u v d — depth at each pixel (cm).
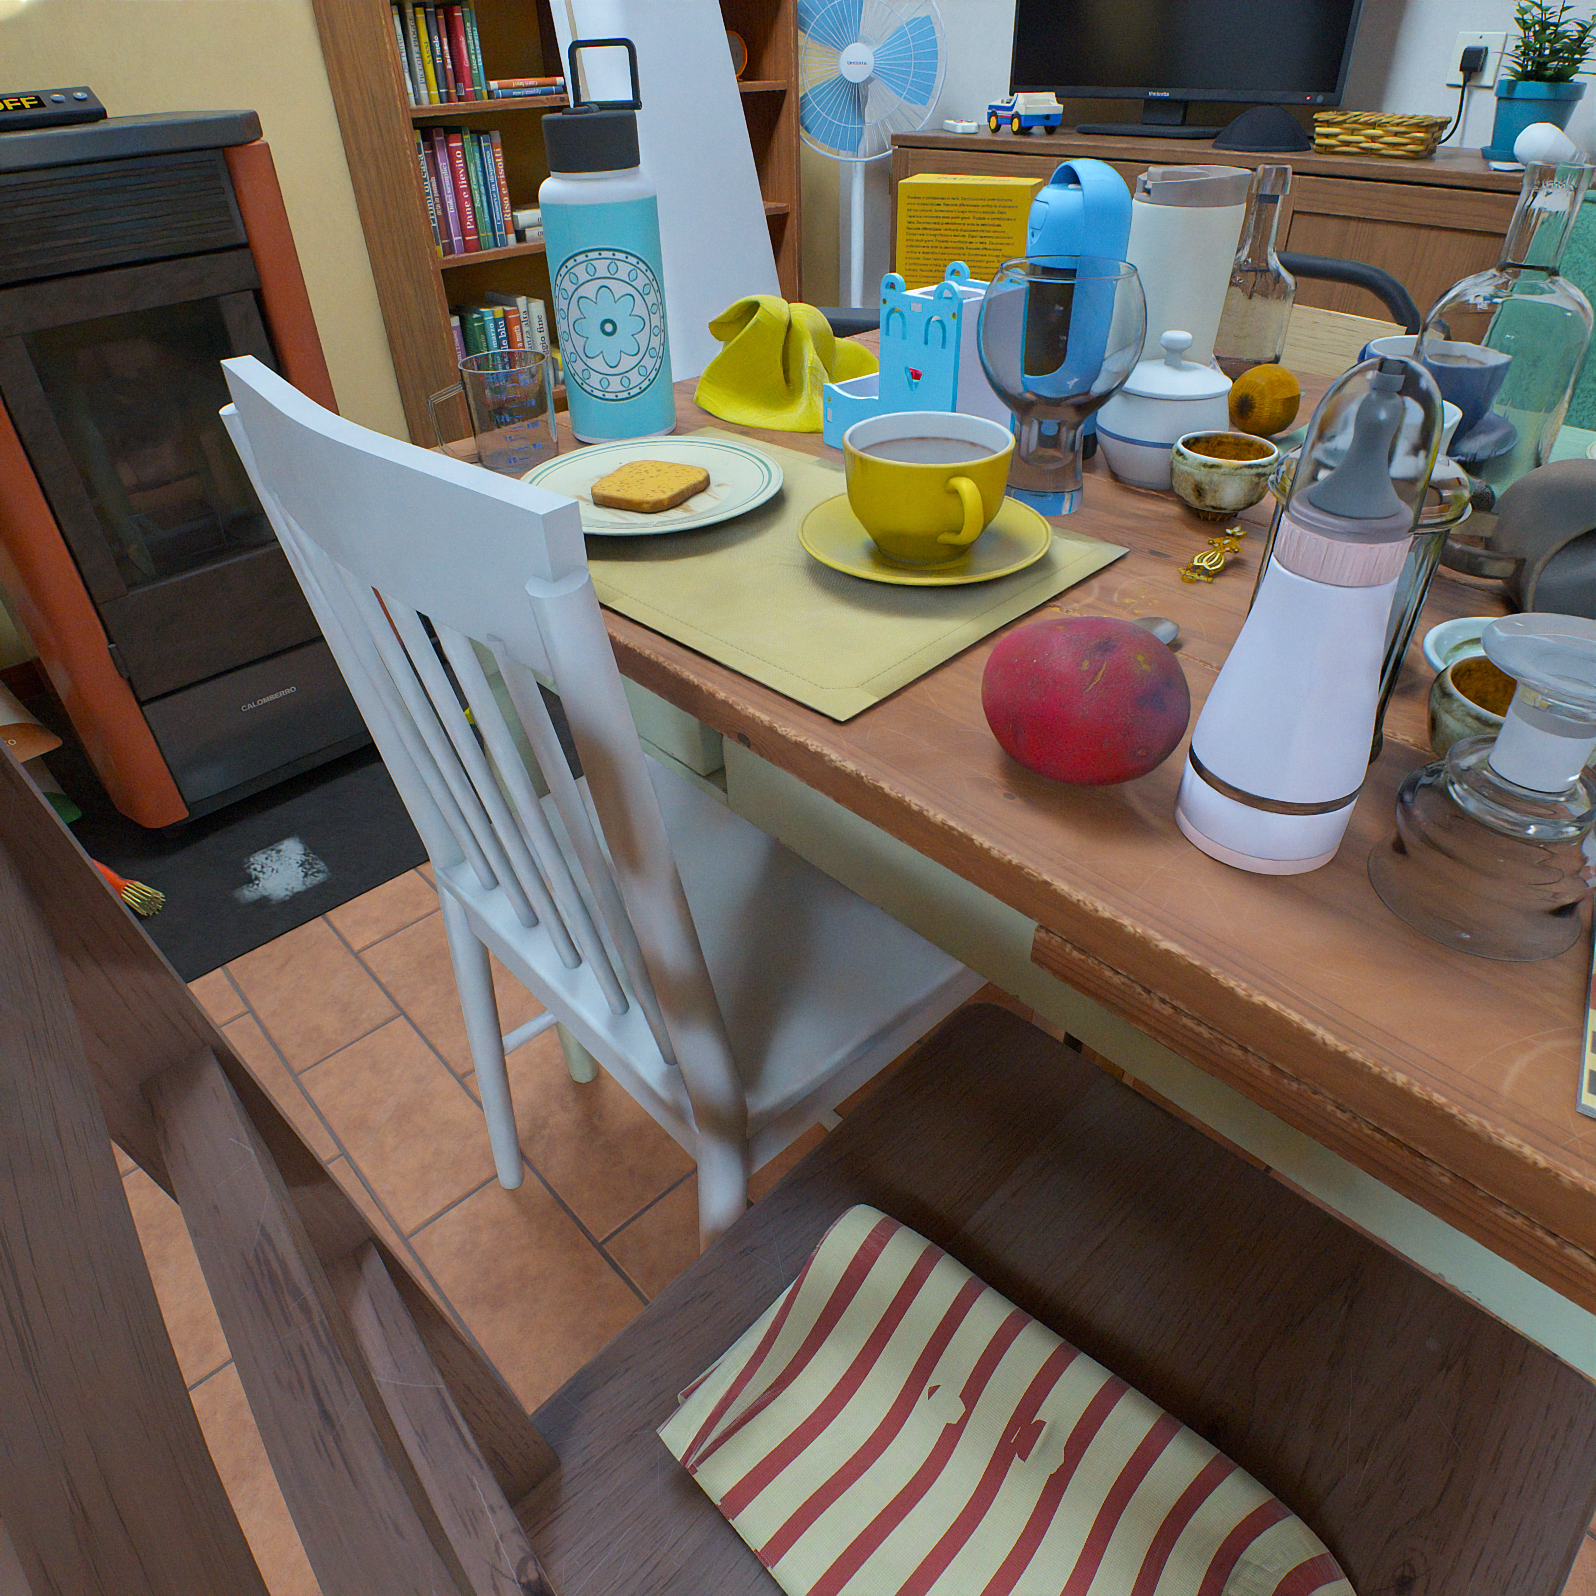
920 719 49.7
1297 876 39.8
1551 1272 30.8
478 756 63.0
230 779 162.4
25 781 20.7
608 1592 45.6
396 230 198.5
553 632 40.3
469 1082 124.8
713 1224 70.6
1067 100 233.1
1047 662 41.9
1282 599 35.3
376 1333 30.9
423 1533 17.3
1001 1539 45.6
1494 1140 30.3
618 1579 46.0
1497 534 56.2
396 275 206.5
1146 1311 55.3
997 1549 45.4
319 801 171.7
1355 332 100.0
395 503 45.6
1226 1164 62.4
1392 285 96.0
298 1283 21.0
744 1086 68.3
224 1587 10.2
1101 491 73.3
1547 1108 30.9
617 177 74.1
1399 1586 44.5
